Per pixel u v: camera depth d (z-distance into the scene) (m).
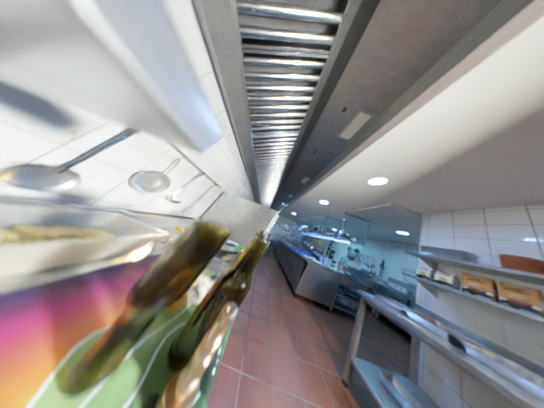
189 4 0.407
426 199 1.406
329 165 1.327
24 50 0.100
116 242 0.315
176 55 0.096
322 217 3.852
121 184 0.529
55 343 0.152
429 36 0.486
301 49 0.544
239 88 0.652
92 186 0.455
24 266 0.205
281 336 1.128
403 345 1.786
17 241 0.246
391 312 0.891
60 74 0.113
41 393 0.119
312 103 0.810
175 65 0.098
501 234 1.036
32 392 0.118
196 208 1.145
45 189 0.349
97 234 0.373
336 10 0.476
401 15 0.467
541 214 0.933
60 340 0.156
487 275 0.983
